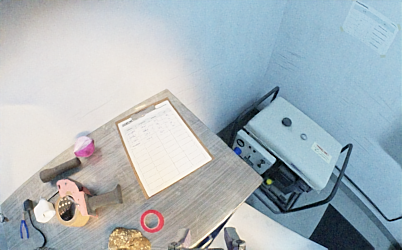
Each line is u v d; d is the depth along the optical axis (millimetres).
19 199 284
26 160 319
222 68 819
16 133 259
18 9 118
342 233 885
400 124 521
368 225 870
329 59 774
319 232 930
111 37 352
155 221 339
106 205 317
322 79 888
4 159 238
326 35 704
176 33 492
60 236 263
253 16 682
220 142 488
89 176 392
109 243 268
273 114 932
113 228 313
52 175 347
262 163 928
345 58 684
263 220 483
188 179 413
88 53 332
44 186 343
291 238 434
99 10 277
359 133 815
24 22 151
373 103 650
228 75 906
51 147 389
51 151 395
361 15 464
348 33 587
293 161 755
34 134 315
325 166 717
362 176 898
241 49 816
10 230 196
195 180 412
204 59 680
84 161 420
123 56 418
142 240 294
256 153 950
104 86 434
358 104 745
